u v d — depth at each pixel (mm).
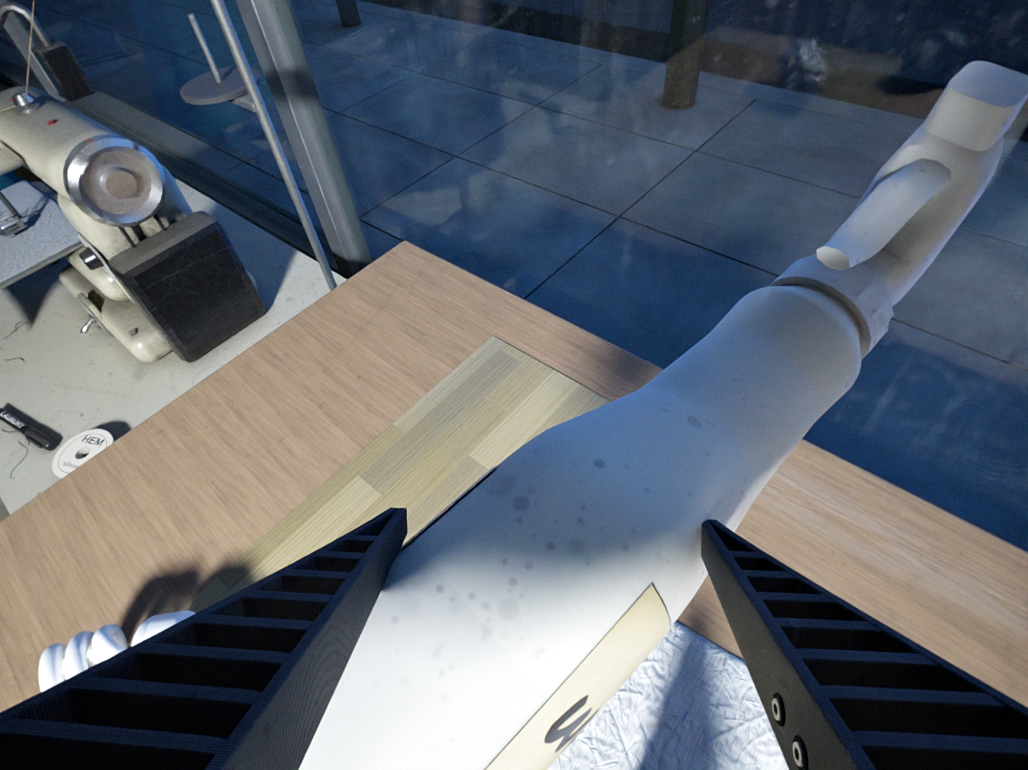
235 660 82
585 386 536
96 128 666
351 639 102
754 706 355
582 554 117
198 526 476
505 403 530
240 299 813
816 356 164
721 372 160
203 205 1095
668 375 168
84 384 803
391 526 129
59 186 648
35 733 67
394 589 119
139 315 813
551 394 532
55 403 783
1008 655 360
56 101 747
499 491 128
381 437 517
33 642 424
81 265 818
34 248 828
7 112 724
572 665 113
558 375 546
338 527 462
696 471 136
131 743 66
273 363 594
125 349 843
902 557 406
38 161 654
